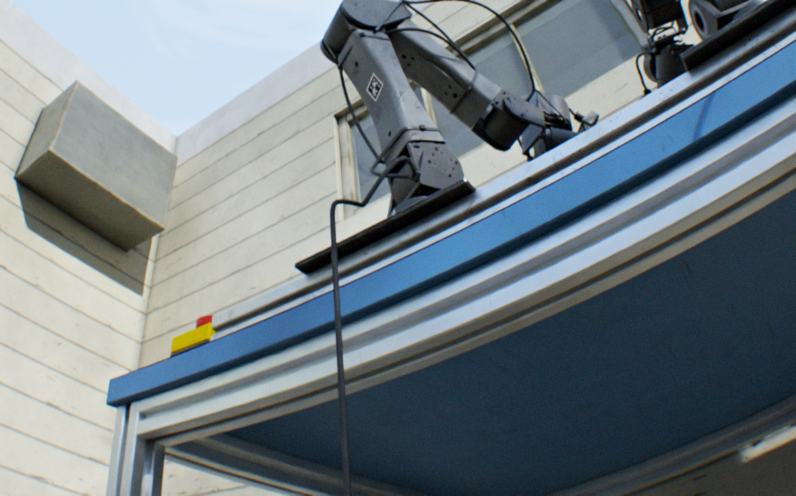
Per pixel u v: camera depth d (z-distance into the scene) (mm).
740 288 555
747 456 938
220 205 2680
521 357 592
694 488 966
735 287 552
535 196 467
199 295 2373
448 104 879
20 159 2381
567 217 443
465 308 455
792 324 648
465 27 2380
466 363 589
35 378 1907
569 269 420
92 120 2498
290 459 747
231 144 2945
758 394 825
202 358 586
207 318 704
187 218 2784
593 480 1017
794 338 683
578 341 582
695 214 382
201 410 553
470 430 730
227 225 2553
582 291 431
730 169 391
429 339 458
